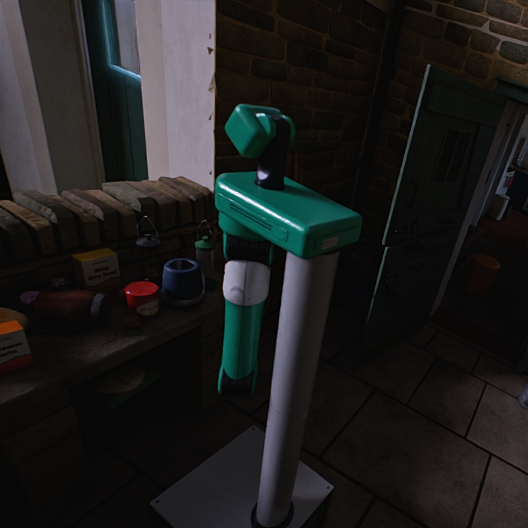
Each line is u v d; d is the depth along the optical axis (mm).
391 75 2745
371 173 3092
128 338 1354
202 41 1636
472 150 2406
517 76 2431
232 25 1644
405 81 2722
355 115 2783
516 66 2413
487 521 1978
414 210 2223
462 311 3821
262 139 777
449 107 1945
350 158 2964
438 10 2474
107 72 2266
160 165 2019
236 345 994
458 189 2541
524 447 2500
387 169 3030
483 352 3308
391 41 2565
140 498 1597
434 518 1906
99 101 2384
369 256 2935
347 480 1939
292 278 852
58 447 1311
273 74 1945
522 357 3113
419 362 2925
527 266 5581
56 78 2232
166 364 1833
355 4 2273
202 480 1458
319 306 903
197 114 1795
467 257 4738
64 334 1287
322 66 2240
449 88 1899
